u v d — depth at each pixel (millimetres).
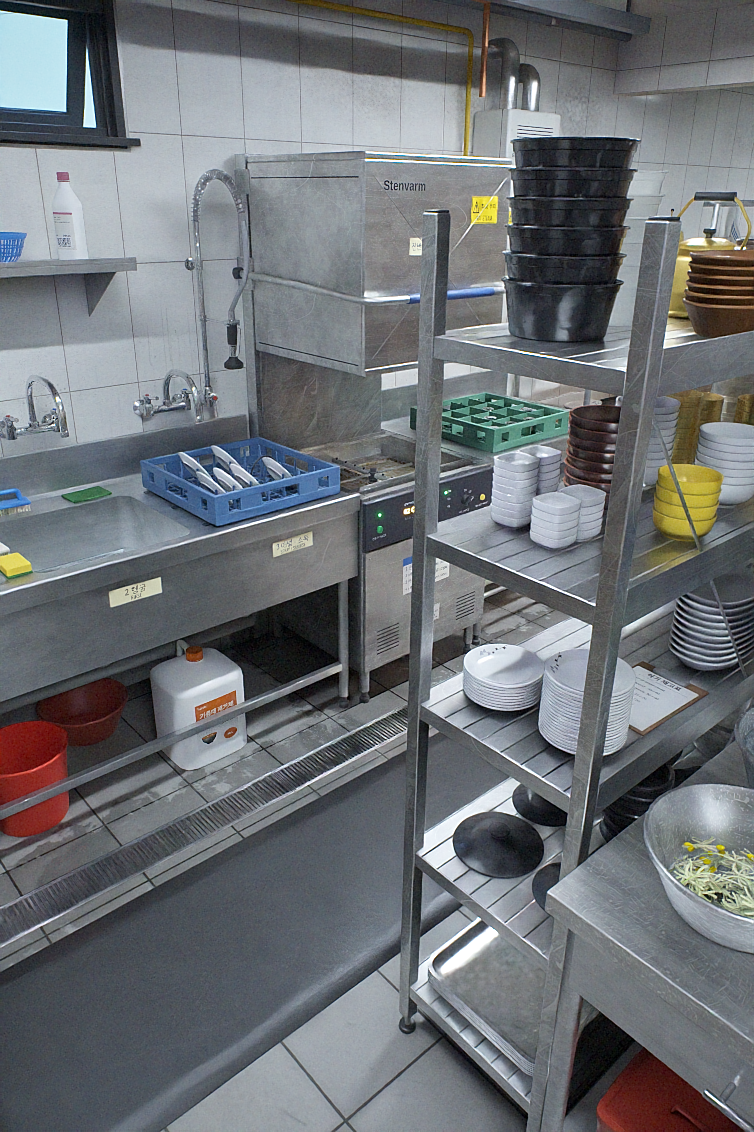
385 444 3666
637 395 1056
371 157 2438
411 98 3349
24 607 2173
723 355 1155
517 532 1460
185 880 2385
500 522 1473
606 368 1085
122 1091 1823
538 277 1233
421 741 1624
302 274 2785
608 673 1225
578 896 1243
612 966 1203
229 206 2974
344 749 2966
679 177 4743
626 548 1143
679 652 1743
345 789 2757
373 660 3141
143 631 2457
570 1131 1567
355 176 2471
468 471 3189
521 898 1624
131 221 2759
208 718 2785
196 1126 1761
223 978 2088
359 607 3039
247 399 3279
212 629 3037
